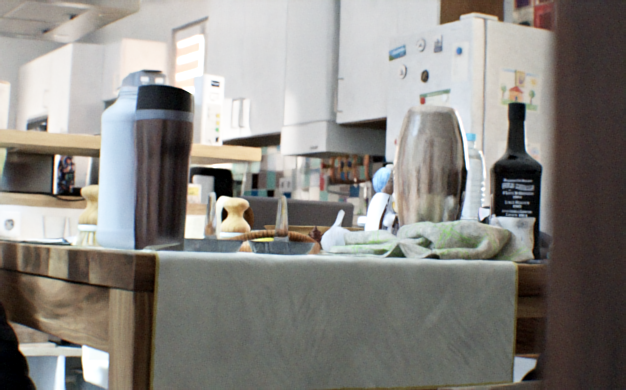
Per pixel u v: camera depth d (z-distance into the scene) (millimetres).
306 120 5643
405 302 1550
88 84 8341
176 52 8230
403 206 1936
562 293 309
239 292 1428
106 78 8318
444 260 1597
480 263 1619
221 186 6918
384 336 1532
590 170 302
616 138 294
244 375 1431
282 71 5951
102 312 1472
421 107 1940
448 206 1918
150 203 1479
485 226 1693
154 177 1479
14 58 9582
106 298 1461
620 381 287
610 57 297
